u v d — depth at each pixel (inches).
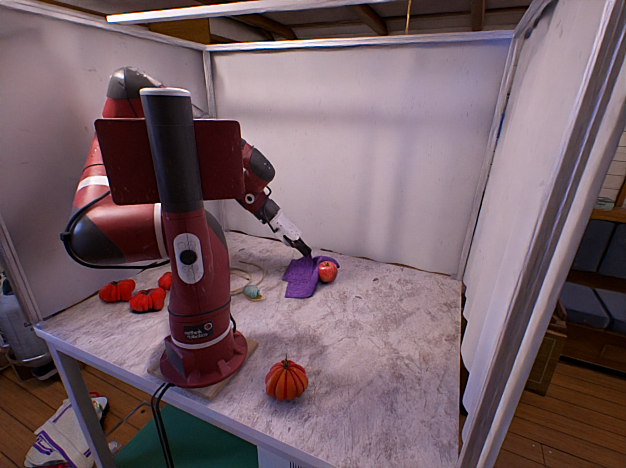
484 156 40.92
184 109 21.79
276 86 49.41
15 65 30.75
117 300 40.69
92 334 34.73
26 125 32.30
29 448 58.08
